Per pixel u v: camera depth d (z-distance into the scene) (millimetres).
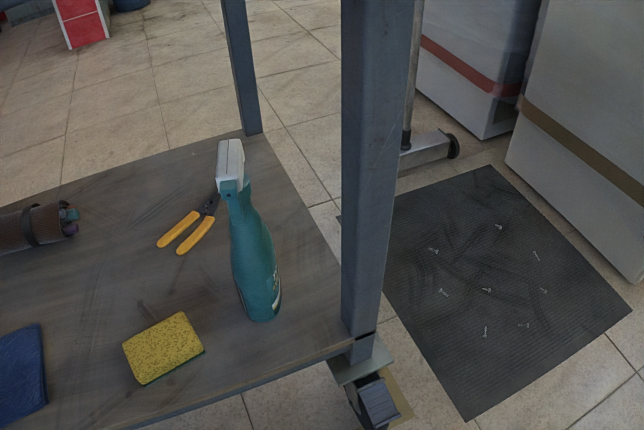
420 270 1001
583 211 1014
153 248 684
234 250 502
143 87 1704
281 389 809
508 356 835
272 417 768
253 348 557
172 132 1446
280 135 1407
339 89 1615
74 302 606
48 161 1365
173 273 647
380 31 264
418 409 772
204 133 1432
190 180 802
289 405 785
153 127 1476
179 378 525
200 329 577
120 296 616
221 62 1828
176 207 751
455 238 1070
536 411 749
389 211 403
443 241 1064
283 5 2365
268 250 522
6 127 1564
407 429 745
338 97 1572
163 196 773
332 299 610
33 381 496
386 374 826
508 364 822
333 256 666
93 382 515
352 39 279
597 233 988
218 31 2108
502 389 785
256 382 553
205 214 731
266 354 551
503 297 939
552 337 858
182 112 1538
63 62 1998
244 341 565
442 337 876
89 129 1495
